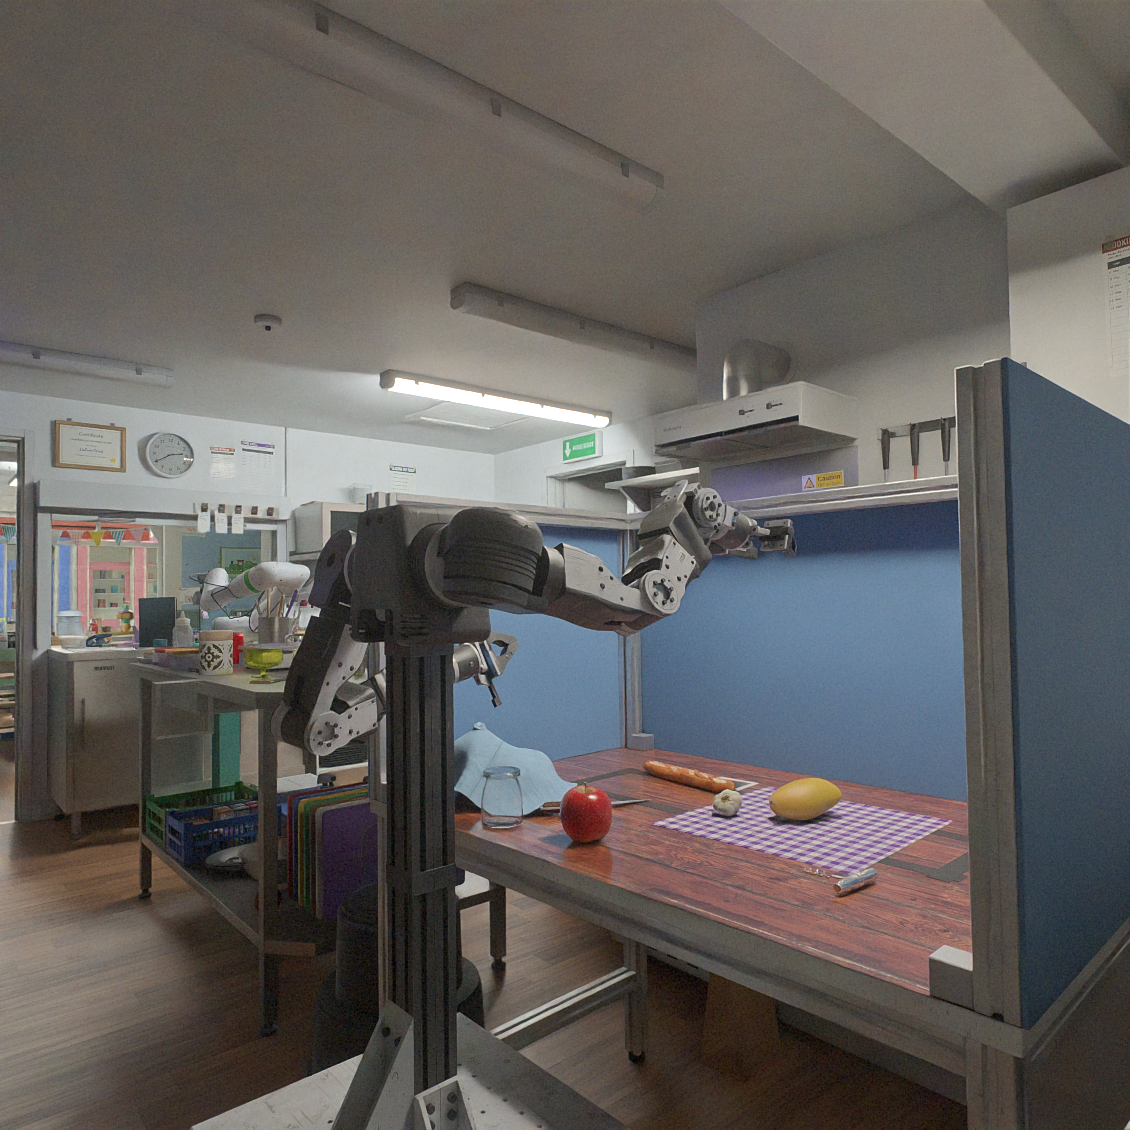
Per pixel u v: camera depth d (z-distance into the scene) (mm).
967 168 1796
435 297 2938
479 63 1656
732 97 1782
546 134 1837
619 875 1070
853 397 2488
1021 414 714
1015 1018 685
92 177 2077
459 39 1584
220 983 2350
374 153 1984
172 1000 2254
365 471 5453
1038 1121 1632
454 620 927
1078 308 1766
